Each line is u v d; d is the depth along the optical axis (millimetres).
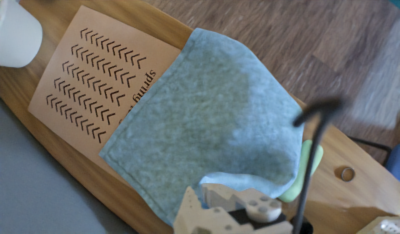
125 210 323
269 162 262
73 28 346
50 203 273
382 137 985
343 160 291
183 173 296
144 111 319
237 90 277
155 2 1165
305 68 1055
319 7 1060
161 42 325
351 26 1034
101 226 307
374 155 987
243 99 271
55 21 358
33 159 328
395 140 974
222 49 294
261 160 267
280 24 1081
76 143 333
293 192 265
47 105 344
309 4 1067
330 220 287
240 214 140
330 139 295
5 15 253
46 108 344
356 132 1007
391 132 979
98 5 348
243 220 132
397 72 989
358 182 285
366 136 998
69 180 354
